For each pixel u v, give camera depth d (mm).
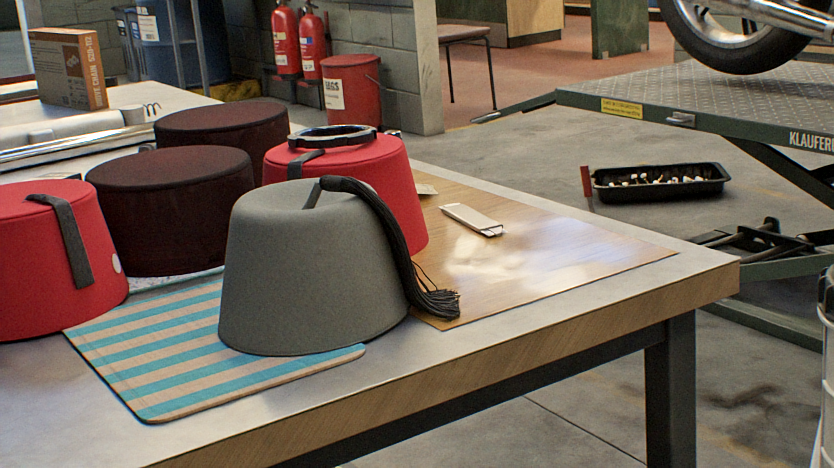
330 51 6330
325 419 848
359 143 1162
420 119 5651
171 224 1142
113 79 2660
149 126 1847
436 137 5619
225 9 7564
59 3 8439
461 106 6364
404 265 975
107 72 8754
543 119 5831
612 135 5341
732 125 2769
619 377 2760
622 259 1098
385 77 5863
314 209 931
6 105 2373
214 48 7106
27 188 1105
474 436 2525
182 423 828
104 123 1895
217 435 805
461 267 1114
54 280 1022
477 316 984
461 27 6133
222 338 965
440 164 5058
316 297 922
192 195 1142
